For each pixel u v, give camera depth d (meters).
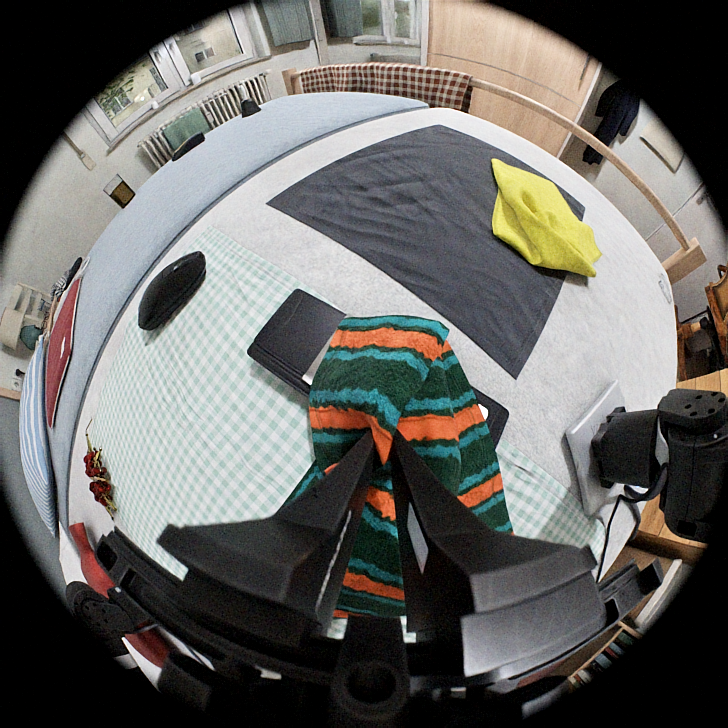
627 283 0.155
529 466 0.126
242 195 0.214
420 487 0.057
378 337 0.120
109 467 0.142
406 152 0.212
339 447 0.120
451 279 0.162
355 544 0.093
